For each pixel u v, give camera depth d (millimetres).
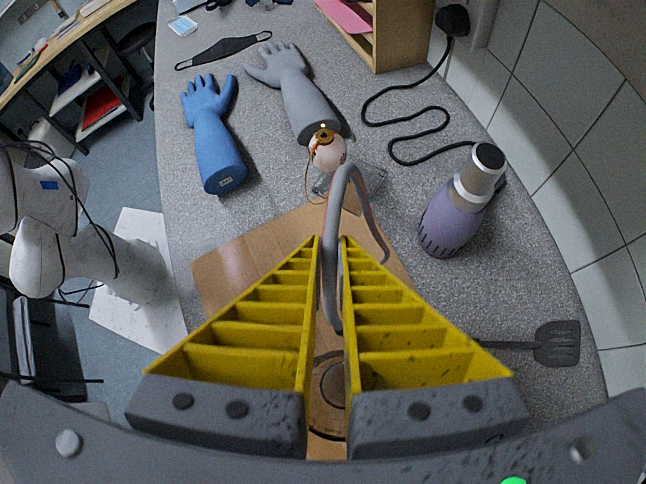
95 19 1062
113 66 1828
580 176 322
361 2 465
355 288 97
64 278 416
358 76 593
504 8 302
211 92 584
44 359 1385
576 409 327
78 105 1937
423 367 68
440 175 495
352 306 87
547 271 417
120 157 1822
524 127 404
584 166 308
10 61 1154
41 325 1471
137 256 617
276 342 79
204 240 504
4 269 1426
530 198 465
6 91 1087
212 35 727
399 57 560
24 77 1052
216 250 490
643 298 238
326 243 133
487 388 53
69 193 396
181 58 705
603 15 157
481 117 509
